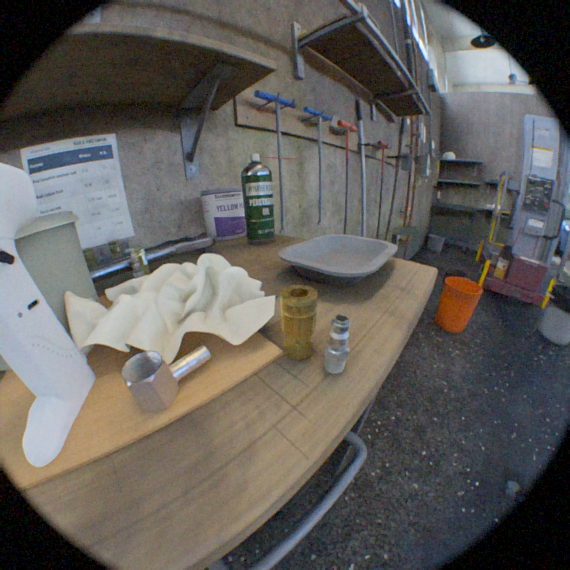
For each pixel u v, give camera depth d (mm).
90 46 136
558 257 2800
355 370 124
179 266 224
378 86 845
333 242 340
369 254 307
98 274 263
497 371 902
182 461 76
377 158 1199
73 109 271
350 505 526
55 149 279
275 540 440
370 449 713
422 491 506
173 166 479
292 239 454
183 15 307
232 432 92
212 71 287
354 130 830
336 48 564
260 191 376
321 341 152
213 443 86
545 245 2087
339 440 105
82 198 356
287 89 619
